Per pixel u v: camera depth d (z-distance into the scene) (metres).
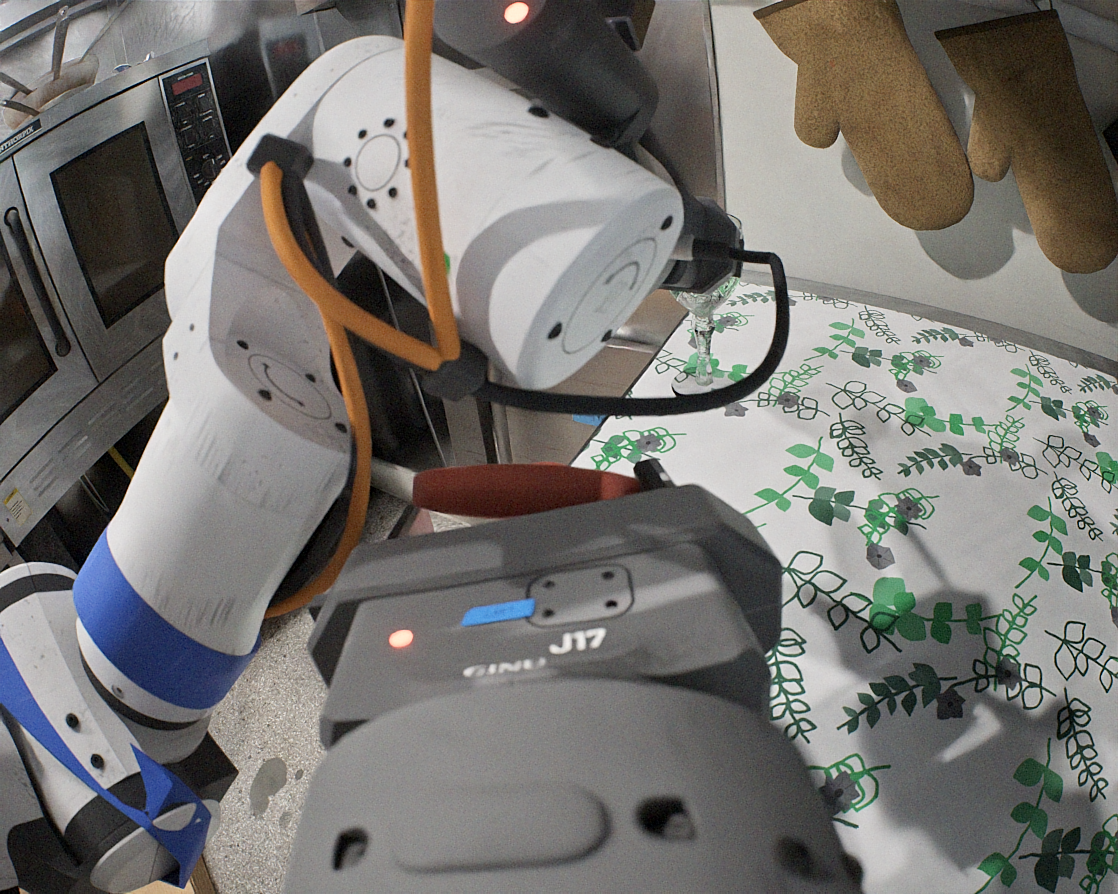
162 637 0.140
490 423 1.324
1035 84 0.385
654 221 0.133
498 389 0.150
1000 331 0.617
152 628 0.138
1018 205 0.544
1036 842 0.205
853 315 0.672
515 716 0.063
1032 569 0.359
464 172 0.122
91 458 0.970
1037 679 0.291
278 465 0.141
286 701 1.320
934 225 0.577
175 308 0.139
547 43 0.118
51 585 0.157
